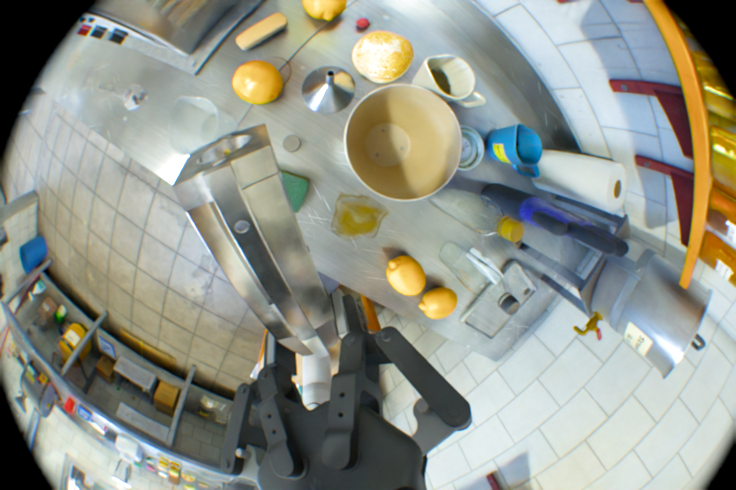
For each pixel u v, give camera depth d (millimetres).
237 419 104
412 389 1116
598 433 398
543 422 572
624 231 359
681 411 184
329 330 135
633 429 306
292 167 400
